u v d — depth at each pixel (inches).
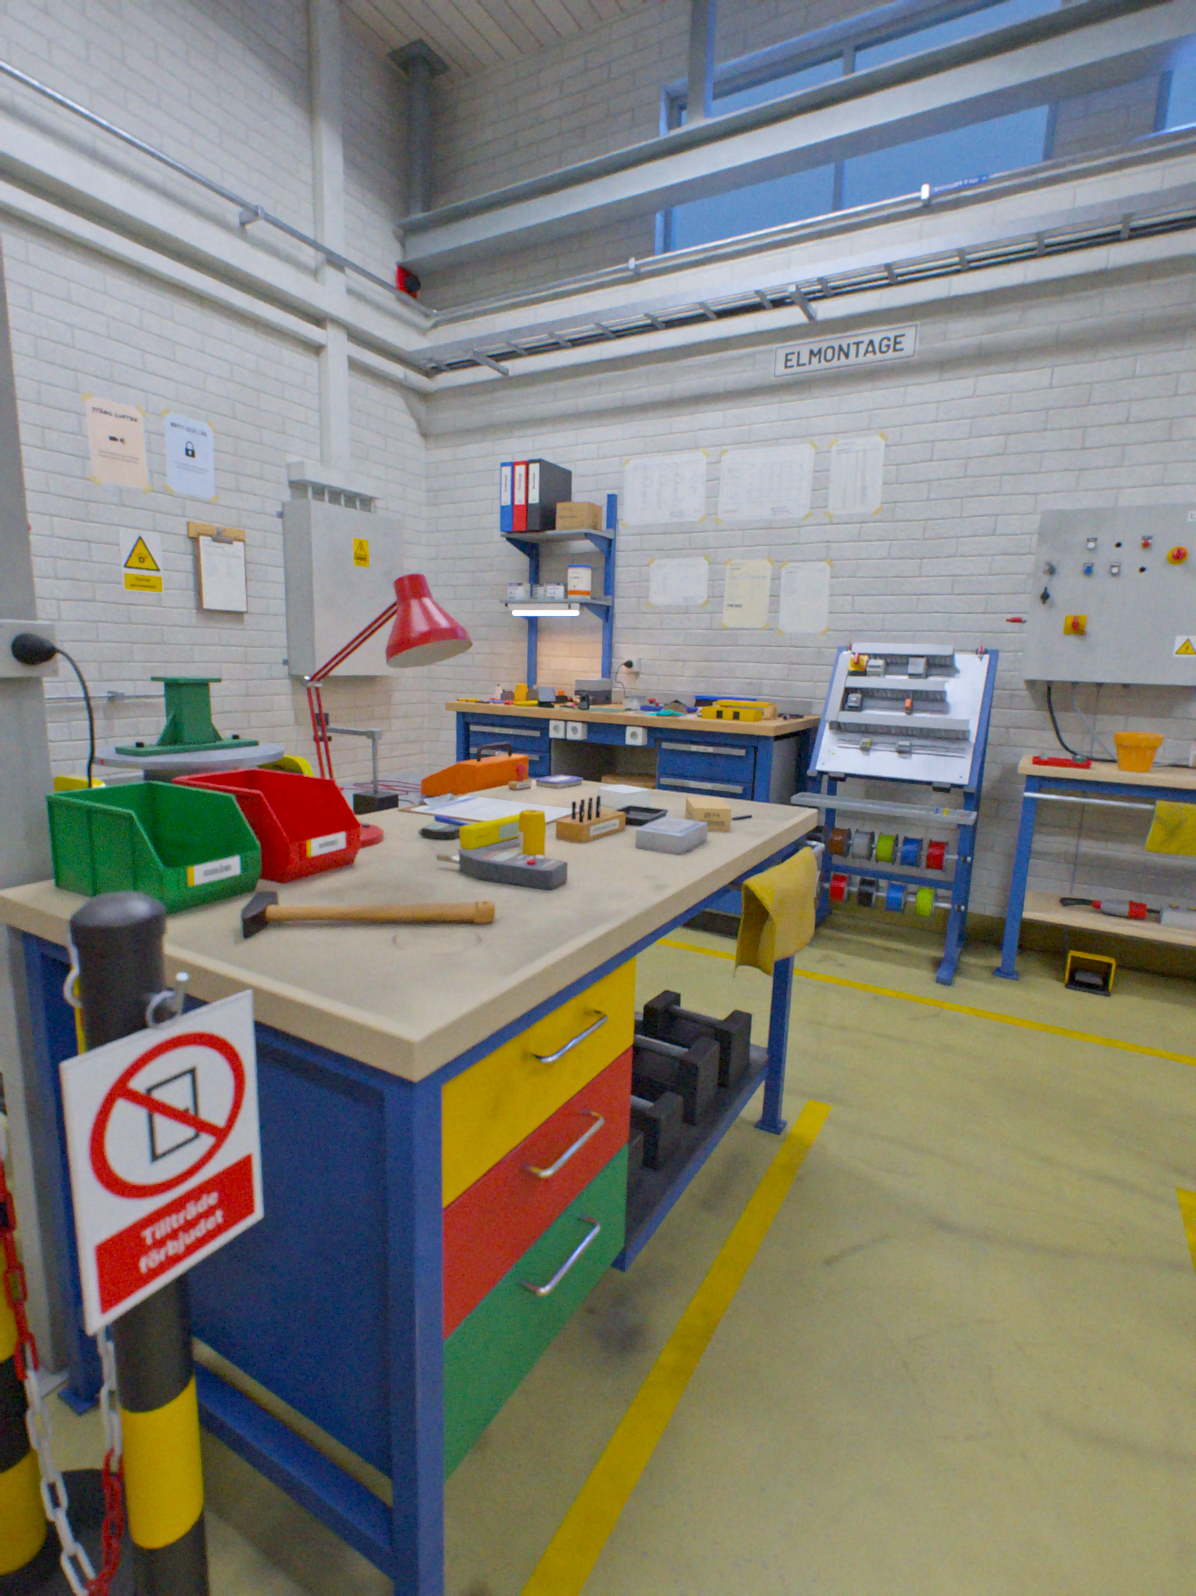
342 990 30.94
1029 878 127.84
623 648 158.70
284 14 135.25
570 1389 48.95
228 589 137.28
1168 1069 90.96
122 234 117.39
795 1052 92.15
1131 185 109.24
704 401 143.37
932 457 126.23
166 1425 26.85
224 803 43.23
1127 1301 57.19
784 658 142.71
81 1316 45.50
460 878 46.74
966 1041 96.21
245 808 44.98
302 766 66.71
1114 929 109.01
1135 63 101.06
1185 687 114.15
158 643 129.40
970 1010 104.91
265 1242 37.96
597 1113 41.67
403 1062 27.55
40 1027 42.75
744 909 55.28
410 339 161.79
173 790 45.31
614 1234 47.86
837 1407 48.33
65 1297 46.04
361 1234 34.17
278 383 142.67
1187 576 104.76
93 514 118.55
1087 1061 92.23
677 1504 42.49
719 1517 41.92
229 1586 38.15
